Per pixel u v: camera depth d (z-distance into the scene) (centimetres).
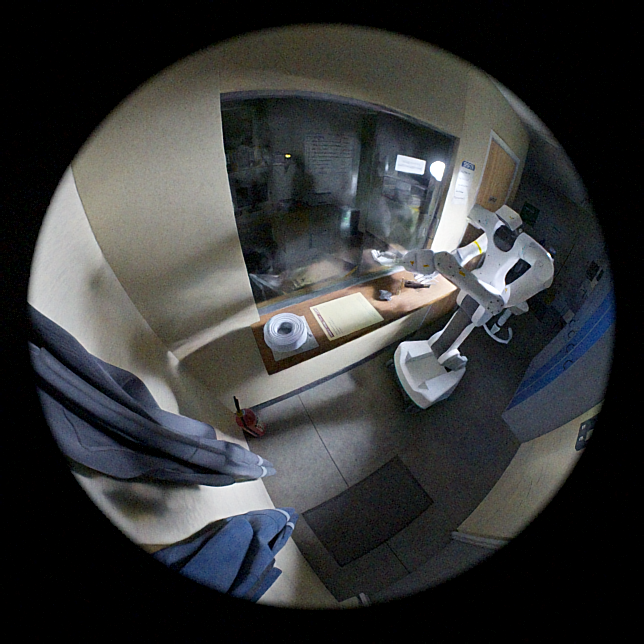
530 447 91.1
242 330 86.4
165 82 15.1
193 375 89.4
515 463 92.4
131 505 15.5
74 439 8.5
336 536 82.9
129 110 15.2
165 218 41.8
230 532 27.2
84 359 12.5
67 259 19.7
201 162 37.1
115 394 17.5
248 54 18.6
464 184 85.0
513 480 75.3
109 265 38.6
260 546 27.2
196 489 41.4
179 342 72.3
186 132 29.1
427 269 67.9
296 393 159.9
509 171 95.8
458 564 37.8
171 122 24.8
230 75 22.1
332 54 24.4
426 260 67.1
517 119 53.5
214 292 67.0
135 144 23.1
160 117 22.1
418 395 128.7
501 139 66.4
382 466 120.2
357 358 171.5
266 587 16.2
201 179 40.4
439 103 44.1
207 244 54.3
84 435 10.7
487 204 113.0
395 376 166.6
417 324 191.6
